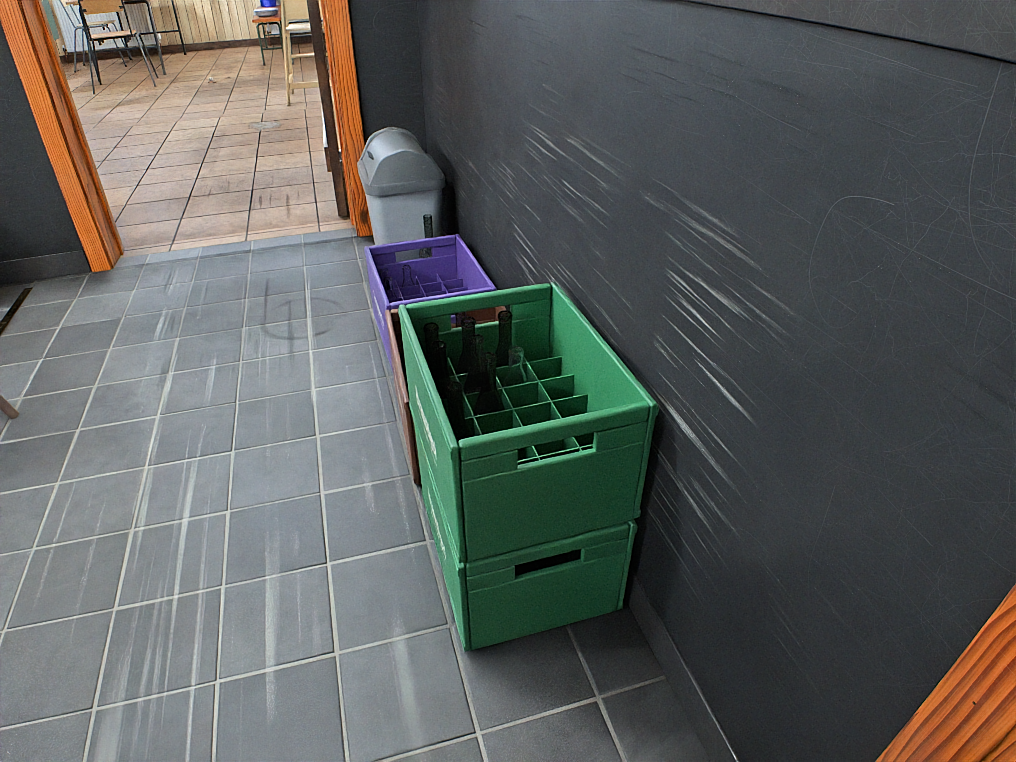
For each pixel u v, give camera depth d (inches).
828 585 24.70
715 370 30.29
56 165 83.88
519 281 60.66
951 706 18.42
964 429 17.71
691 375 32.57
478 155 67.66
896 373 19.83
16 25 73.72
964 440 17.76
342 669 42.16
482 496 34.54
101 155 147.18
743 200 25.91
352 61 87.89
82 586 47.31
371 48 88.18
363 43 87.52
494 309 65.90
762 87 23.49
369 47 88.04
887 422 20.51
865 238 20.11
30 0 75.74
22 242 88.44
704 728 37.11
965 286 16.95
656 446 37.95
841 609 24.14
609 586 43.30
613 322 41.01
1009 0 14.03
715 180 27.55
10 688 40.29
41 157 83.27
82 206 87.81
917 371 19.02
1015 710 16.25
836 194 20.97
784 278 24.32
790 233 23.54
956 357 17.60
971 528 17.94
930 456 19.03
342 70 88.17
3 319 81.67
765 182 24.38
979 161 15.87
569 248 46.35
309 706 40.01
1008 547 16.84
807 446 24.66
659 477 38.25
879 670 22.53
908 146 17.89
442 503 39.89
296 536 51.71
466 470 33.08
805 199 22.44
